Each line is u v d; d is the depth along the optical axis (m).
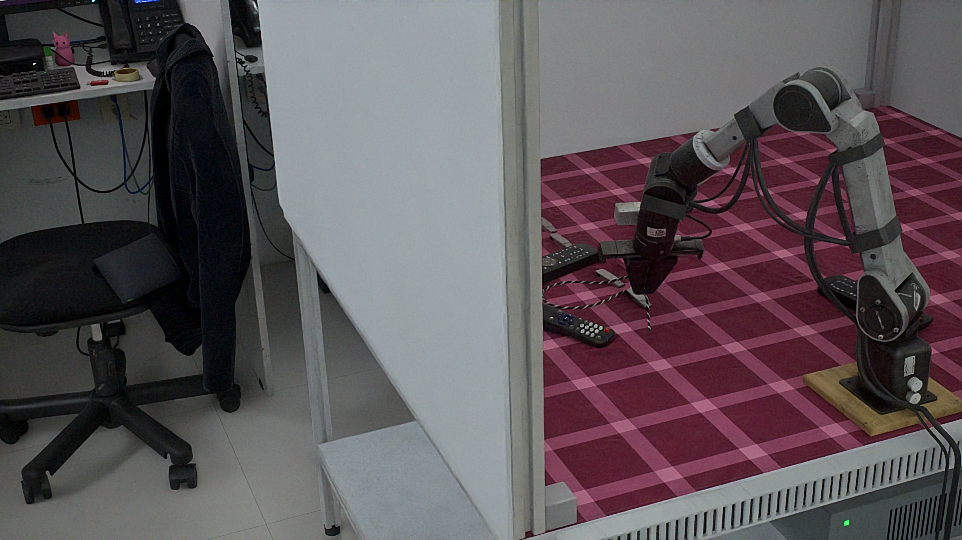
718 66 2.604
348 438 2.571
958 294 1.961
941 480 2.162
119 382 3.026
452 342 1.510
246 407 3.126
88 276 2.707
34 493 2.765
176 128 2.571
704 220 2.242
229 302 2.645
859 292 1.619
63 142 3.473
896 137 2.579
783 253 2.112
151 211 3.643
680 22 2.531
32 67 3.105
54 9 3.332
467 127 1.319
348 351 3.360
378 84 1.599
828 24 2.662
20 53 3.116
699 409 1.692
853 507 2.103
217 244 2.604
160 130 2.808
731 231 2.197
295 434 3.011
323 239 2.070
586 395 1.733
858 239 1.610
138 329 3.509
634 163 2.498
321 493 2.630
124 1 3.237
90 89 3.004
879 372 1.653
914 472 1.617
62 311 2.612
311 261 2.274
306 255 2.393
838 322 1.894
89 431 2.878
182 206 2.644
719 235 2.184
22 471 2.744
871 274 1.600
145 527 2.707
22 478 2.752
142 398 2.978
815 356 1.807
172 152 2.590
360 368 3.278
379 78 1.590
